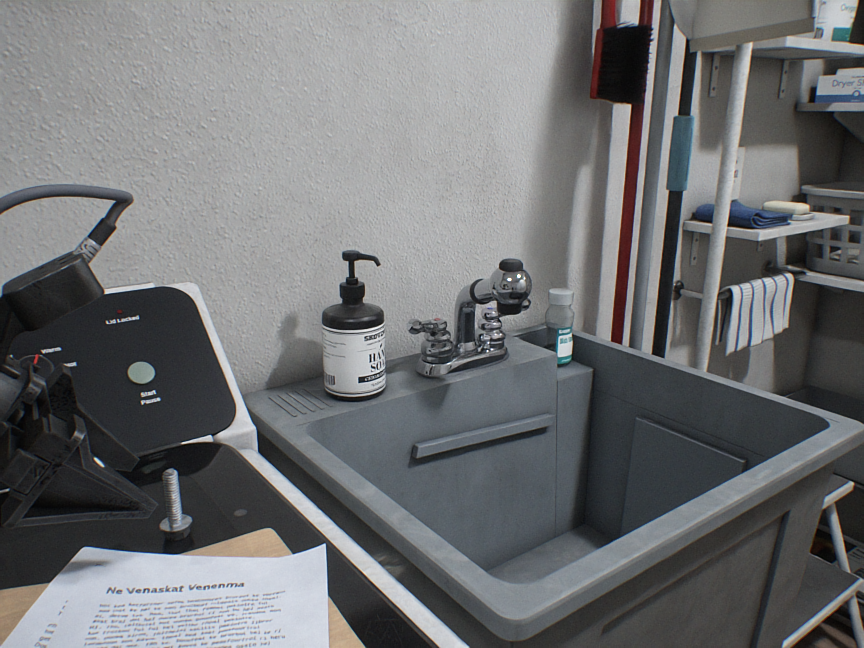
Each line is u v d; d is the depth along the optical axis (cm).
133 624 39.5
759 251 170.2
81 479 40.4
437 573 61.0
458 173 110.4
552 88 117.9
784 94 160.3
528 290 90.2
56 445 36.7
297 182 94.6
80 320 66.7
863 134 174.6
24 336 63.6
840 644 170.6
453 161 109.3
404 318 110.8
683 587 74.6
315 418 89.4
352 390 93.7
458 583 58.8
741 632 88.6
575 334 123.1
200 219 88.1
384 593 47.1
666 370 108.6
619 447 117.8
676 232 120.9
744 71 106.1
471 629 61.7
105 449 48.8
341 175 98.3
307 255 98.1
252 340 96.2
